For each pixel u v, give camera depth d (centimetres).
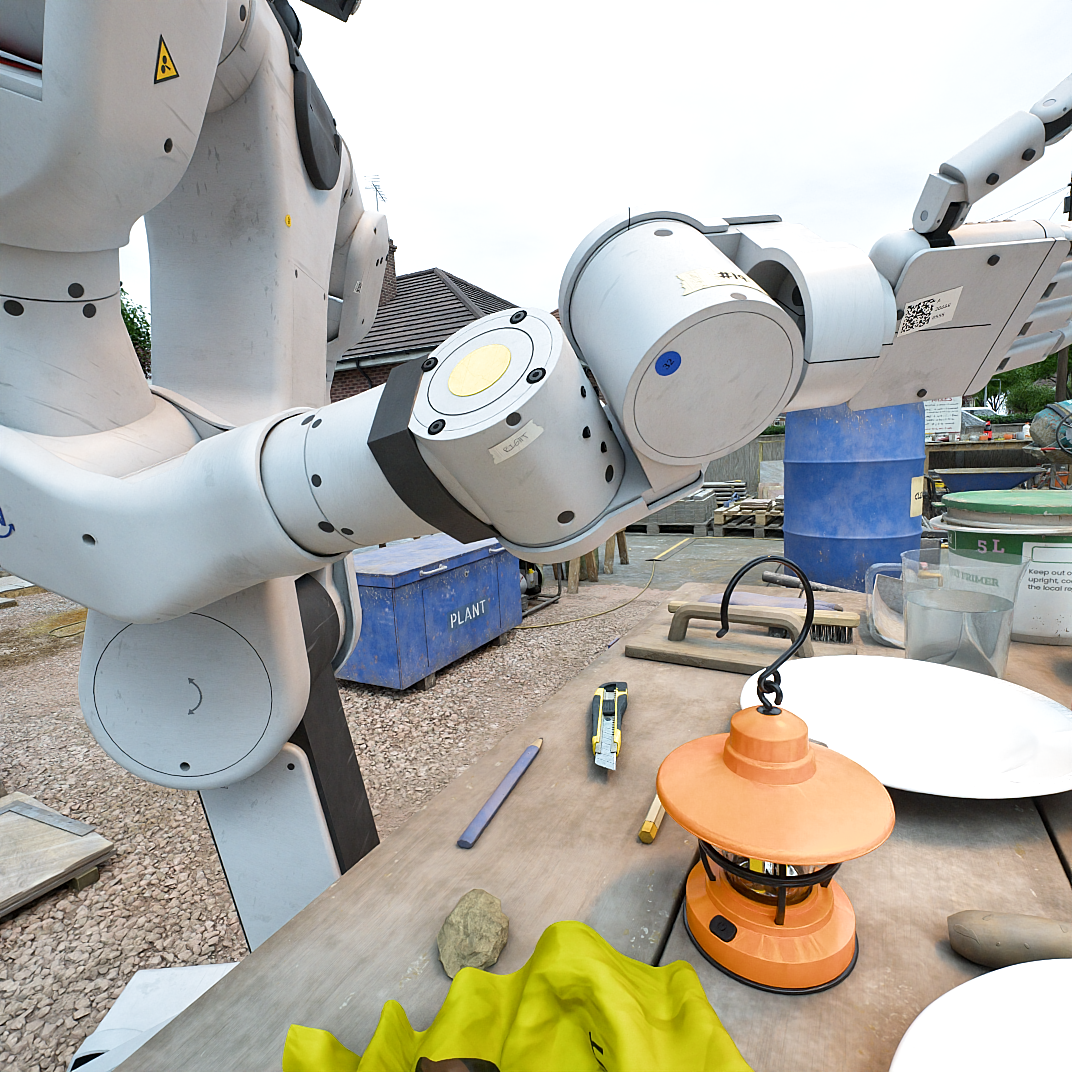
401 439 25.8
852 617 84.3
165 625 43.1
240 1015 32.8
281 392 46.6
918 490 217.1
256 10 36.9
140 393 37.2
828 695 64.6
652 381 23.4
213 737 44.5
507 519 27.9
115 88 26.2
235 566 32.1
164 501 30.8
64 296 31.3
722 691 71.6
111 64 25.6
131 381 36.4
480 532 30.2
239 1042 31.2
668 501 28.7
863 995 32.1
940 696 61.9
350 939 37.6
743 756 34.3
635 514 28.8
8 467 30.6
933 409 842.3
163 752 44.5
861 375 26.0
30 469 30.6
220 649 43.6
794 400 26.5
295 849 51.9
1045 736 51.3
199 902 152.5
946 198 24.2
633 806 50.0
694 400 24.6
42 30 26.1
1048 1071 24.8
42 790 208.6
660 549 606.6
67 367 32.7
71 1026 119.4
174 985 82.5
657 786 36.4
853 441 211.7
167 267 44.6
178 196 42.8
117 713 43.9
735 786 33.7
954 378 30.4
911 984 32.6
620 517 28.7
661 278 23.7
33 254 29.5
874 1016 30.9
